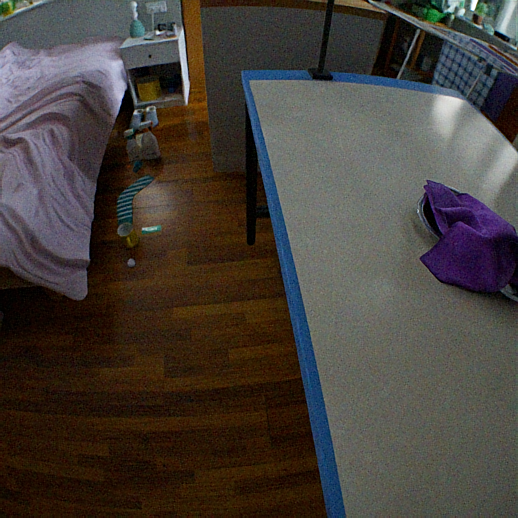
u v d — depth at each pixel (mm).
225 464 864
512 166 578
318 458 277
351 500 233
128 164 1671
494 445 253
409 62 2483
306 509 783
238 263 1309
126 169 1645
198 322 1150
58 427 863
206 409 968
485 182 522
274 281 1268
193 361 1063
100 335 1089
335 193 463
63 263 935
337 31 996
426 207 451
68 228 1012
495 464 239
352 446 265
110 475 798
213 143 1472
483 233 360
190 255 1322
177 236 1378
